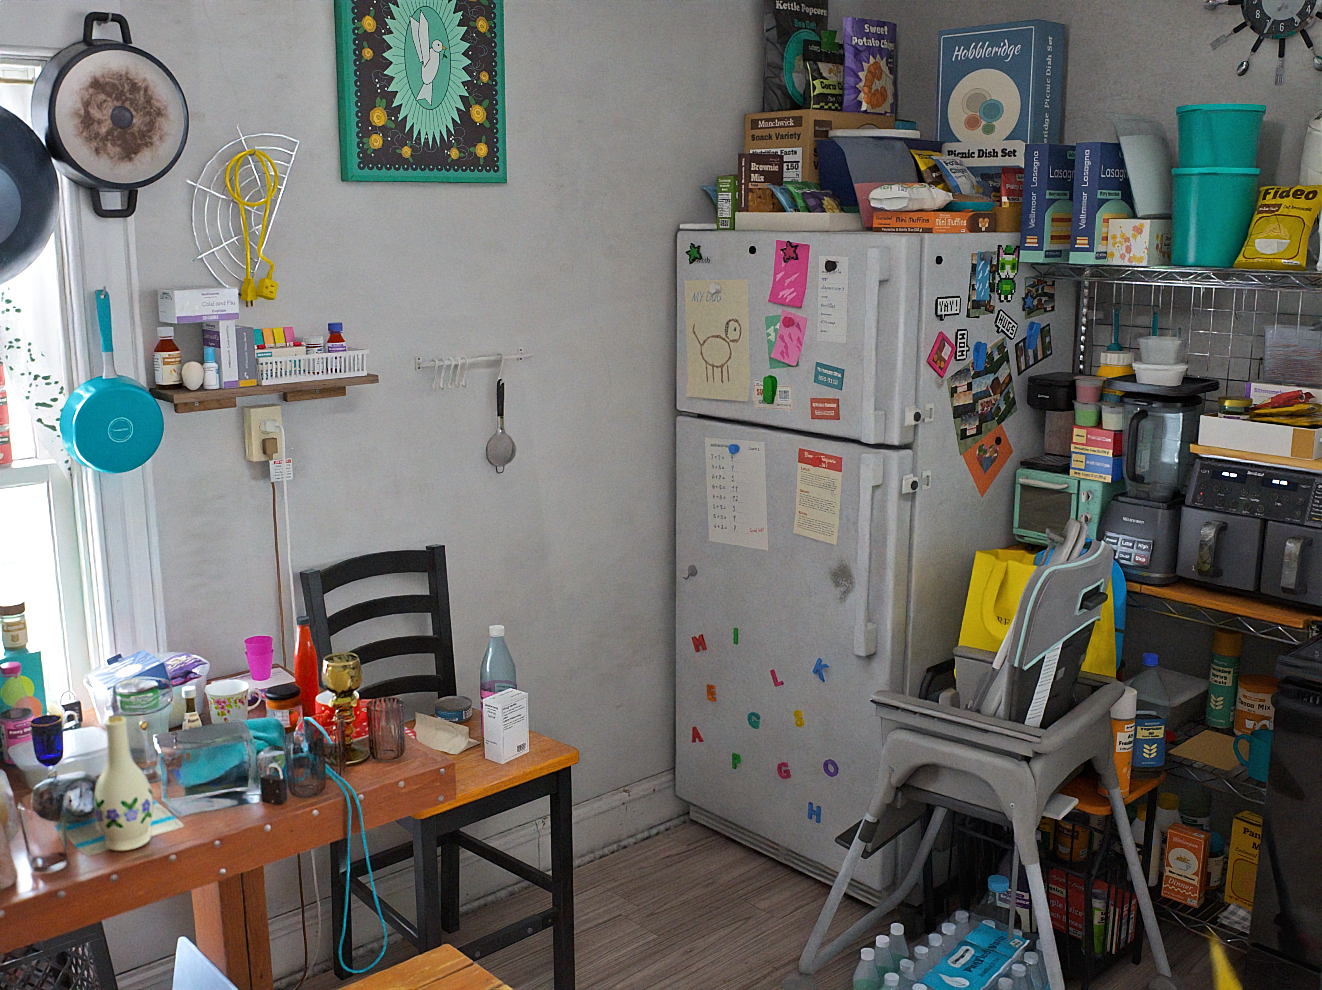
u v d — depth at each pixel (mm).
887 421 3007
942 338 3041
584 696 3548
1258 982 2655
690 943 3208
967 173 3340
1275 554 2781
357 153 2810
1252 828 3017
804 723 3342
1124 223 3023
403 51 2844
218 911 2387
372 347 2948
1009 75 3288
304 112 2749
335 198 2829
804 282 3132
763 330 3255
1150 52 3224
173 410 2661
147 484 2627
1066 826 3279
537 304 3238
